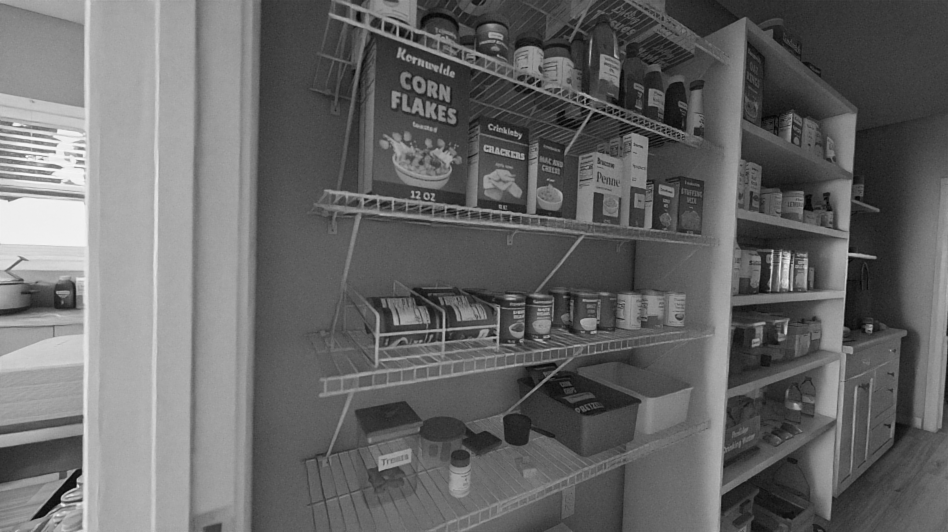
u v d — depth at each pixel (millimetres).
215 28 389
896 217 3077
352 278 917
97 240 353
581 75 980
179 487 382
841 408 1824
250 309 427
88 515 358
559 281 1291
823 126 1858
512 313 795
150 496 378
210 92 389
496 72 693
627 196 983
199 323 393
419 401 1028
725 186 1194
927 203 2932
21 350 827
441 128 675
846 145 1782
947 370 3472
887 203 3124
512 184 768
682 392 1125
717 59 1120
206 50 386
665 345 1367
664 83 1389
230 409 411
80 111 2121
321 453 894
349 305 895
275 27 806
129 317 364
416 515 1039
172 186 368
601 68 899
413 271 1001
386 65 612
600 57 898
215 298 400
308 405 876
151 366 374
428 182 665
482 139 724
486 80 790
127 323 363
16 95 2002
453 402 1086
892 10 1775
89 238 350
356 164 910
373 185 608
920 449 2588
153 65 365
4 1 1945
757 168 1298
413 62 639
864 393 2043
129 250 361
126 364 364
